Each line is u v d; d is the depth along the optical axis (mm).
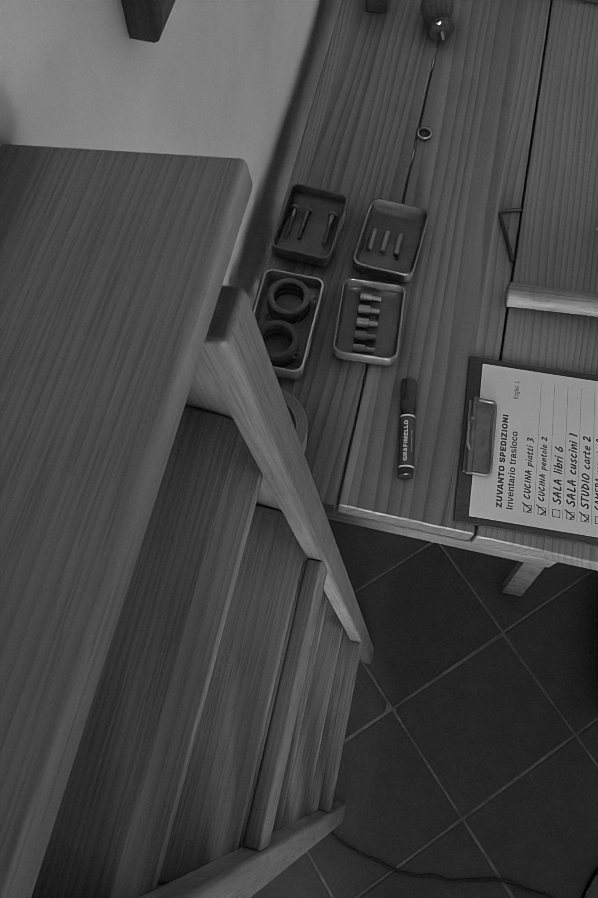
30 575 273
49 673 257
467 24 1178
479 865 1447
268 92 966
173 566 511
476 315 981
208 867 533
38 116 403
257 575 732
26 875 239
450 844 1460
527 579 1551
